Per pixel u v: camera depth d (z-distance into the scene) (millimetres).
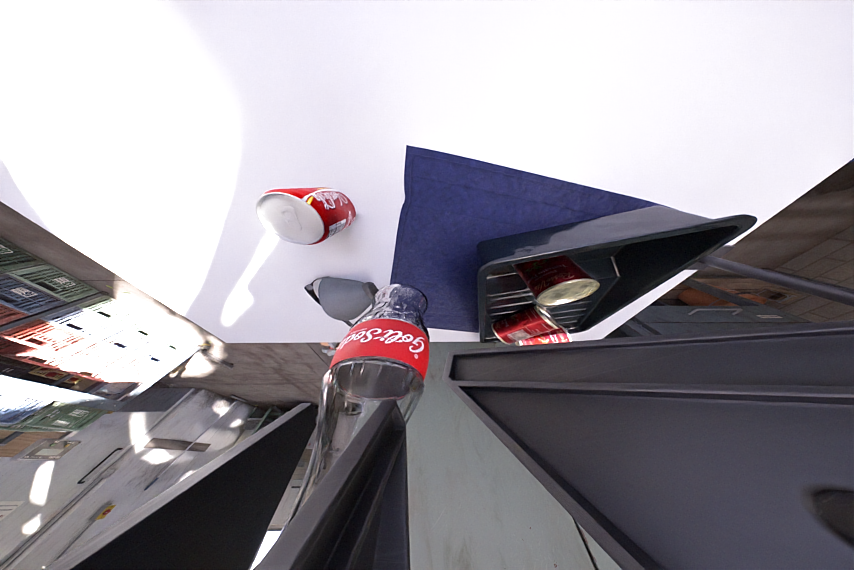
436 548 318
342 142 218
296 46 168
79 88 186
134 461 2346
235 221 287
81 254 1155
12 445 1487
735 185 255
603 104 197
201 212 276
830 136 218
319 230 194
